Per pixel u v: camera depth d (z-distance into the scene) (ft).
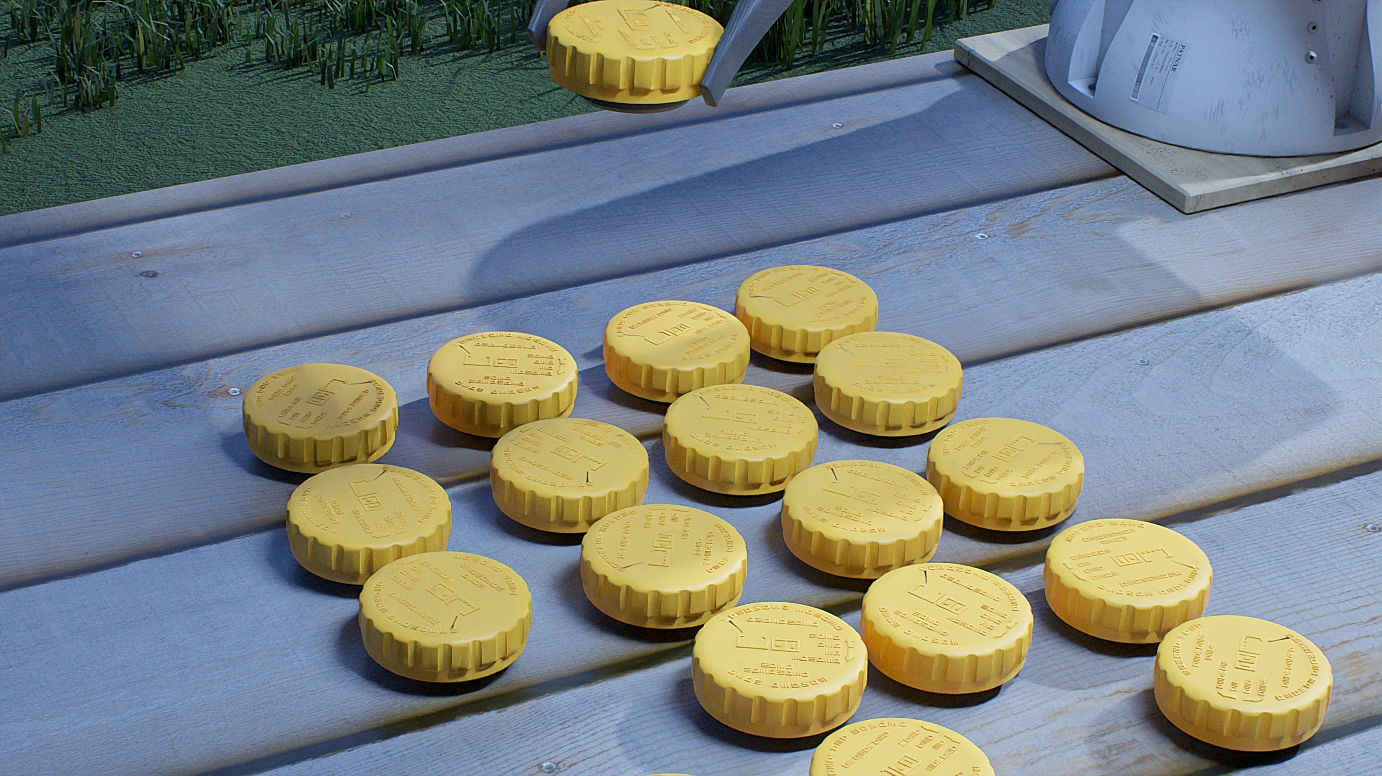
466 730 3.388
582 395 4.095
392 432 3.880
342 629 3.560
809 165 4.803
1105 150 4.853
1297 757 3.410
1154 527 3.684
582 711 3.431
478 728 3.393
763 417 3.888
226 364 4.130
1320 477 3.980
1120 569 3.594
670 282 4.411
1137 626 3.542
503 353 4.014
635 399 4.091
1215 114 4.778
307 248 4.460
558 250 4.490
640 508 3.673
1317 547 3.821
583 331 4.262
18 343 4.159
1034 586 3.710
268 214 4.558
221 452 3.917
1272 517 3.882
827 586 3.689
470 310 4.305
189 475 3.861
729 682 3.351
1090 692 3.508
